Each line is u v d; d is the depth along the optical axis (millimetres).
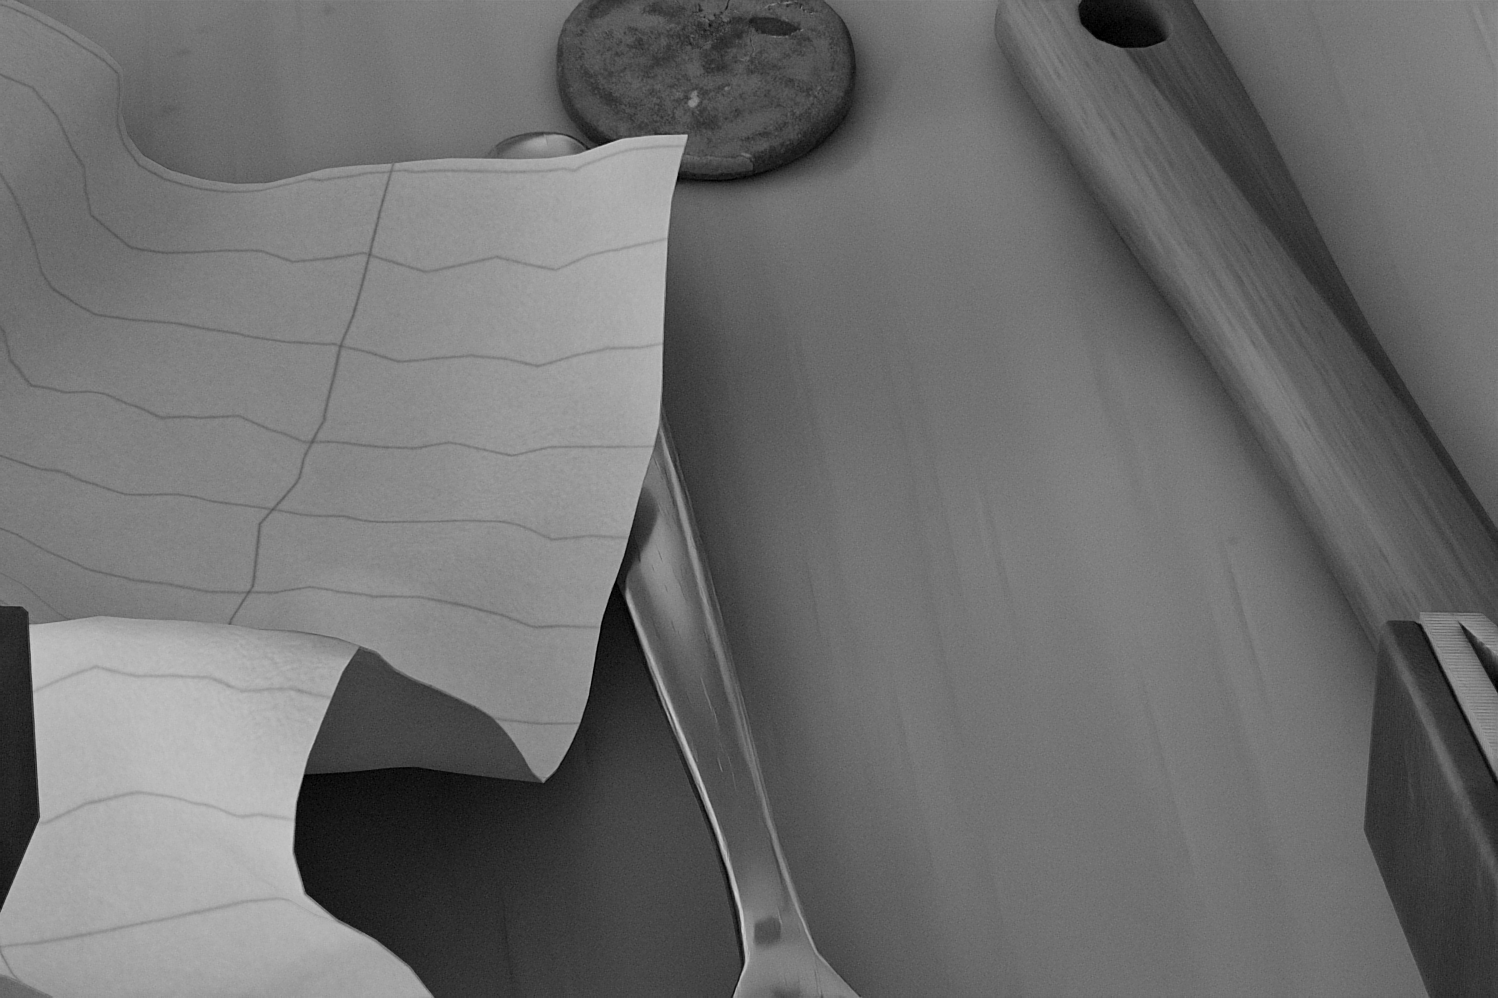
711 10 312
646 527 269
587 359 277
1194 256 289
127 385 282
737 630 272
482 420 277
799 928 241
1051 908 258
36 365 283
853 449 285
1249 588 278
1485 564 270
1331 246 303
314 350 284
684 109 303
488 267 284
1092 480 284
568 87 305
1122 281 299
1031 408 289
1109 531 281
